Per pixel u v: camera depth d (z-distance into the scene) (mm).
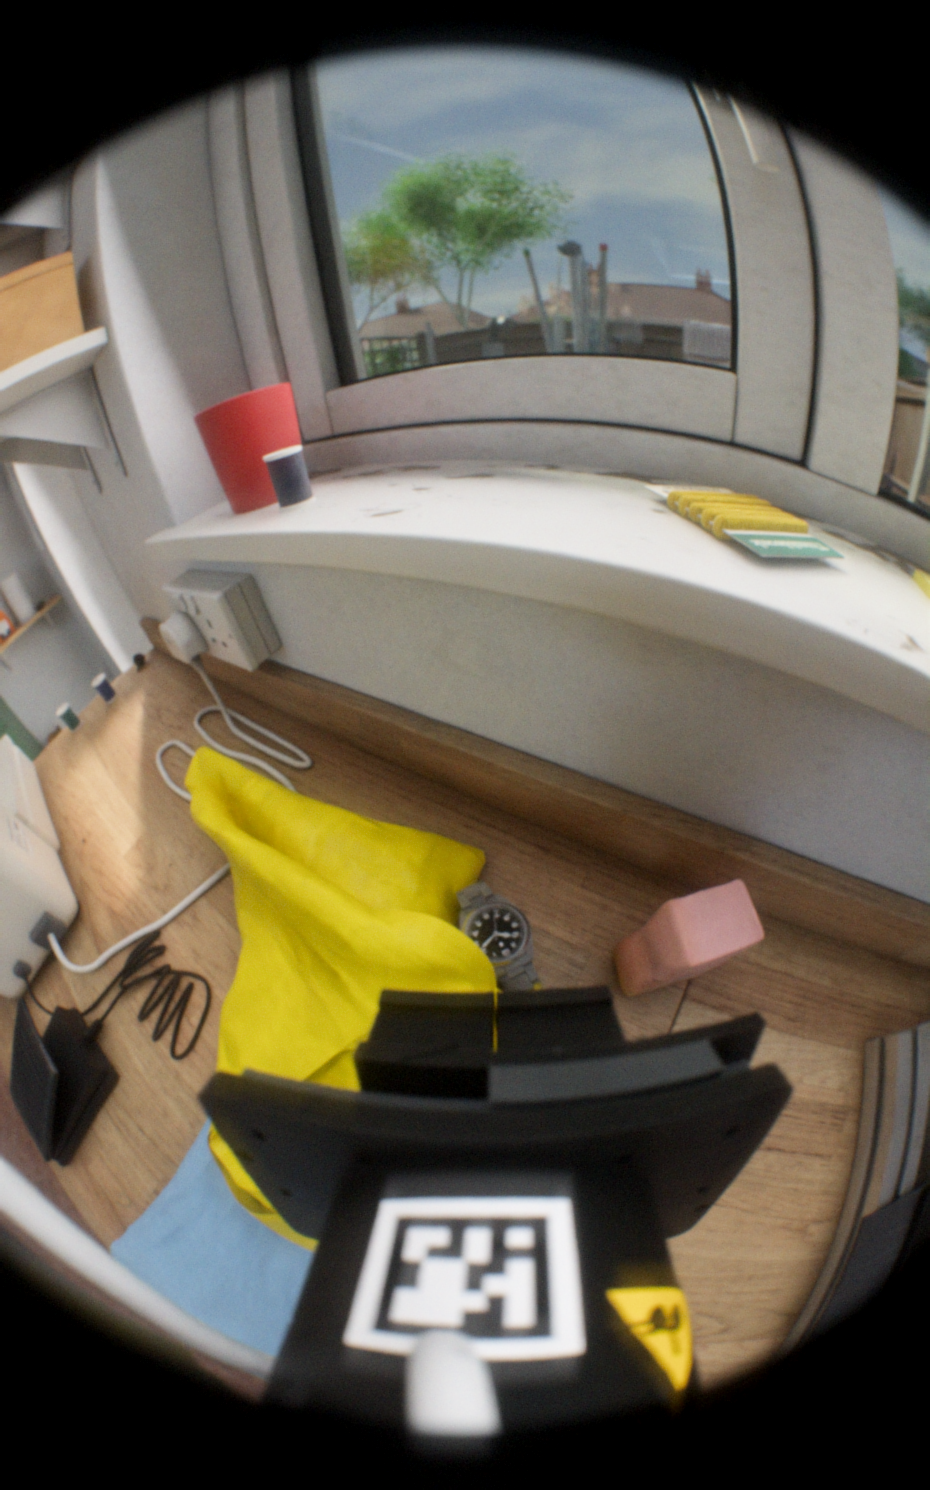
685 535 151
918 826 136
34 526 836
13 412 152
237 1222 106
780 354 126
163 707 489
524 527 164
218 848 329
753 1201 99
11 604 1029
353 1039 167
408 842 263
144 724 470
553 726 258
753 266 87
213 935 273
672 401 191
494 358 241
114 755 436
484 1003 76
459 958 165
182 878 309
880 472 130
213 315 226
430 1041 67
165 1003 227
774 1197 95
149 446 262
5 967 187
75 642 1463
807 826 190
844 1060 145
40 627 1264
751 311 114
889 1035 125
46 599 1247
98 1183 103
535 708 256
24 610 1087
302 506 247
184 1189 111
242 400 207
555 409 237
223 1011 194
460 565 171
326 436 345
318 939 197
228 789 285
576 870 287
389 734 340
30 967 210
